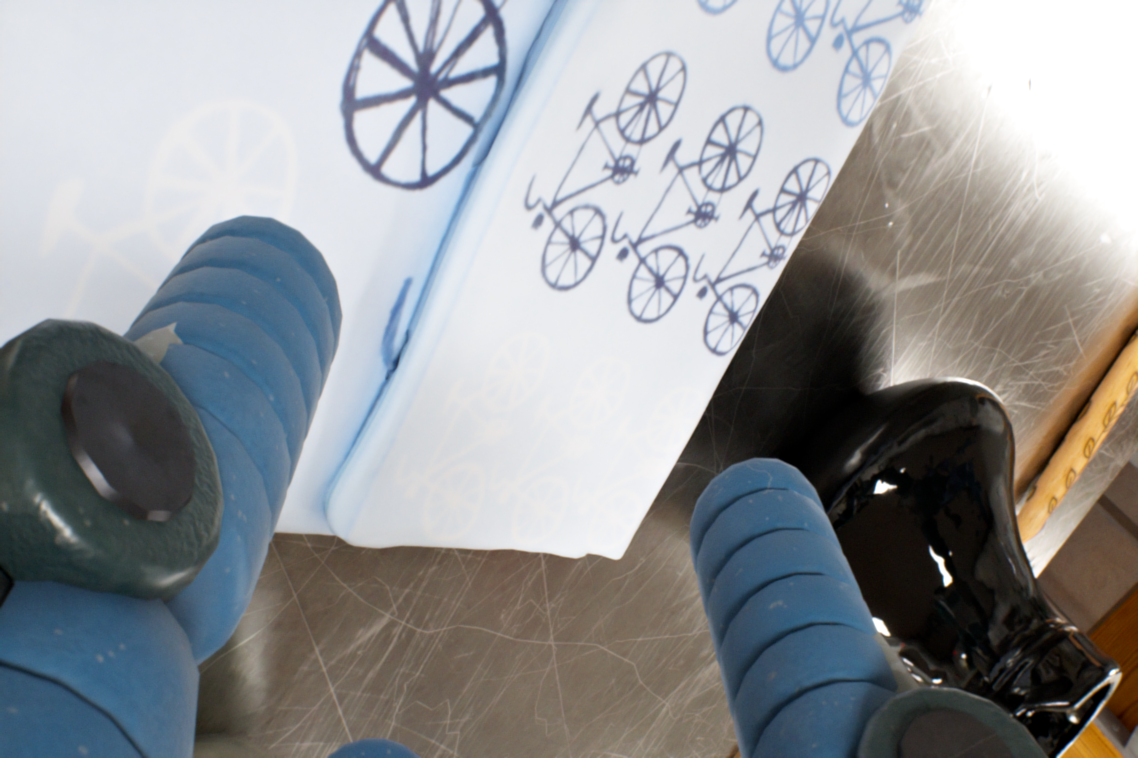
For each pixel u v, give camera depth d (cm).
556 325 22.0
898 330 34.7
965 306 36.8
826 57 22.3
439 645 28.8
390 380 20.7
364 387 20.6
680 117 20.9
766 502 9.7
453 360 20.4
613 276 22.3
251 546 6.2
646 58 19.2
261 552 6.4
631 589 33.7
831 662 8.0
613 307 22.8
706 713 44.1
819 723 7.6
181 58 14.5
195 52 14.6
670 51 19.6
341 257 18.4
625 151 20.5
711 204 22.7
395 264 19.4
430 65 17.6
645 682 38.5
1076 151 35.2
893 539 30.6
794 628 8.4
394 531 21.9
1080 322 44.6
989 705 7.4
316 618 24.9
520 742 35.2
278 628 24.3
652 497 27.5
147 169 15.0
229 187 16.0
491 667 31.2
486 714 32.6
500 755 34.8
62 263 14.9
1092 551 225.6
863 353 34.2
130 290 15.9
